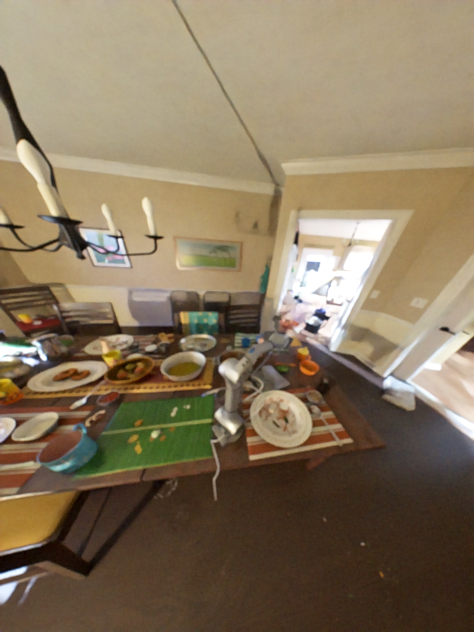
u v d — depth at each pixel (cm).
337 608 60.6
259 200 201.6
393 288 177.2
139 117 105.9
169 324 285.2
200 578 64.5
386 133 106.0
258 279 260.3
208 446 57.6
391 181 136.6
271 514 81.8
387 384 166.7
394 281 173.6
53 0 57.6
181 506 82.5
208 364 100.7
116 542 71.2
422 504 88.6
